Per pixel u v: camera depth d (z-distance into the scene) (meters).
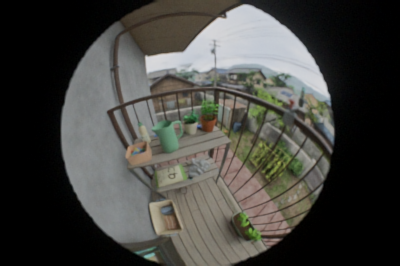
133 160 0.388
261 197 1.172
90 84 0.166
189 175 0.822
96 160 0.236
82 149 0.136
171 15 0.220
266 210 0.846
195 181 0.766
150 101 2.258
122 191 0.370
